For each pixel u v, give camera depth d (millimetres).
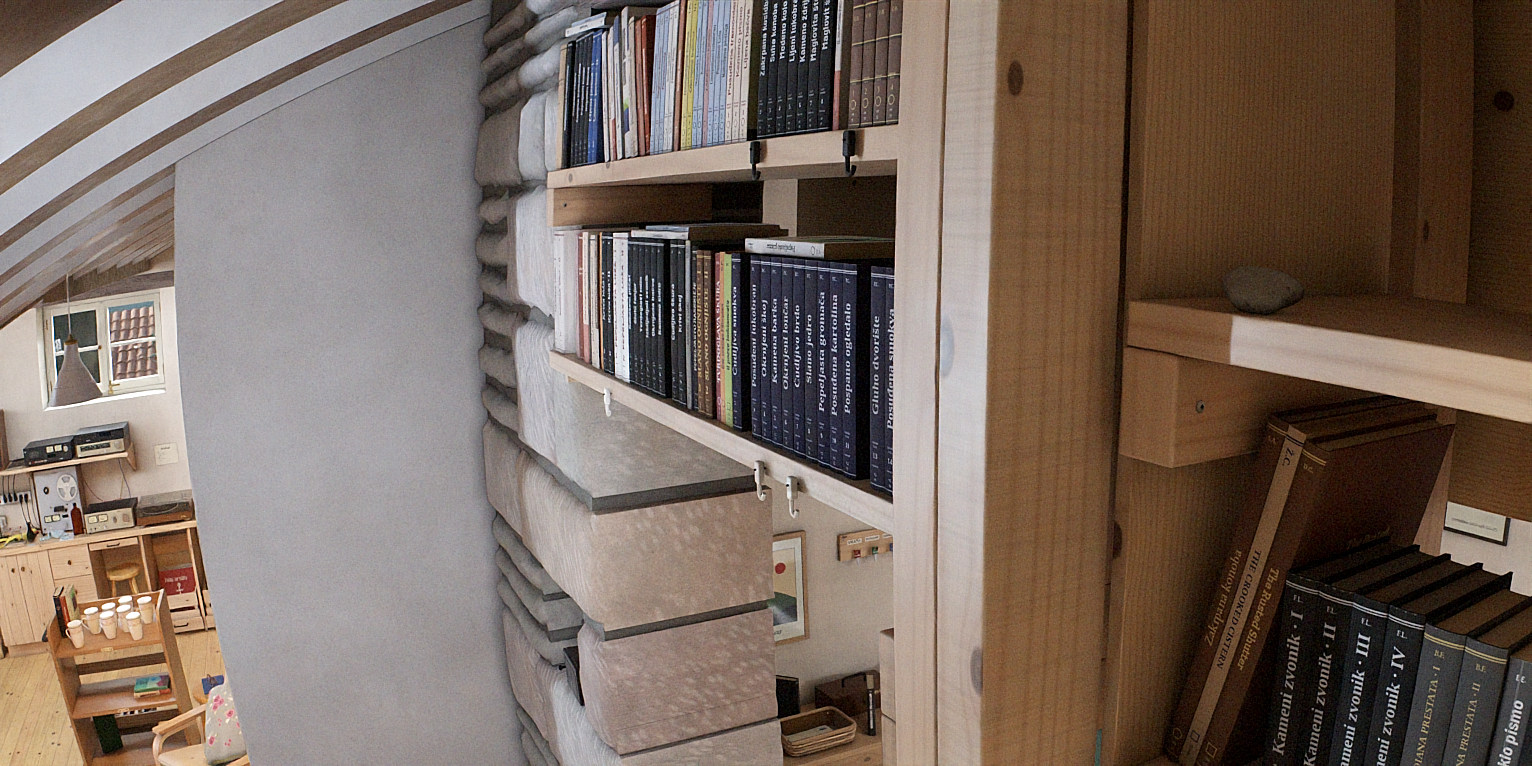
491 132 2218
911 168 645
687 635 1988
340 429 2301
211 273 1989
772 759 2157
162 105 1378
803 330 984
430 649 2549
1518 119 916
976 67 586
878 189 1768
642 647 1929
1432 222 888
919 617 695
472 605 2617
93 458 4724
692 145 1150
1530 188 919
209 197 1945
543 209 1838
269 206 2064
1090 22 607
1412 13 841
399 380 2390
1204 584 745
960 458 639
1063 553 672
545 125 1804
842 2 884
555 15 1751
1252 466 755
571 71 1541
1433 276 903
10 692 3887
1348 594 606
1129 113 774
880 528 893
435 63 2277
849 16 889
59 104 846
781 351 1024
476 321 2504
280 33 1514
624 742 1936
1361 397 749
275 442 2183
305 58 1580
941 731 693
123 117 1323
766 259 1026
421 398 2439
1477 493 1008
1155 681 732
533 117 1872
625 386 1374
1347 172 769
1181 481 709
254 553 2176
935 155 625
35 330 4508
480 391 2545
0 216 1162
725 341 1125
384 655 2459
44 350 4716
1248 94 684
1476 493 1009
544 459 2088
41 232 1615
